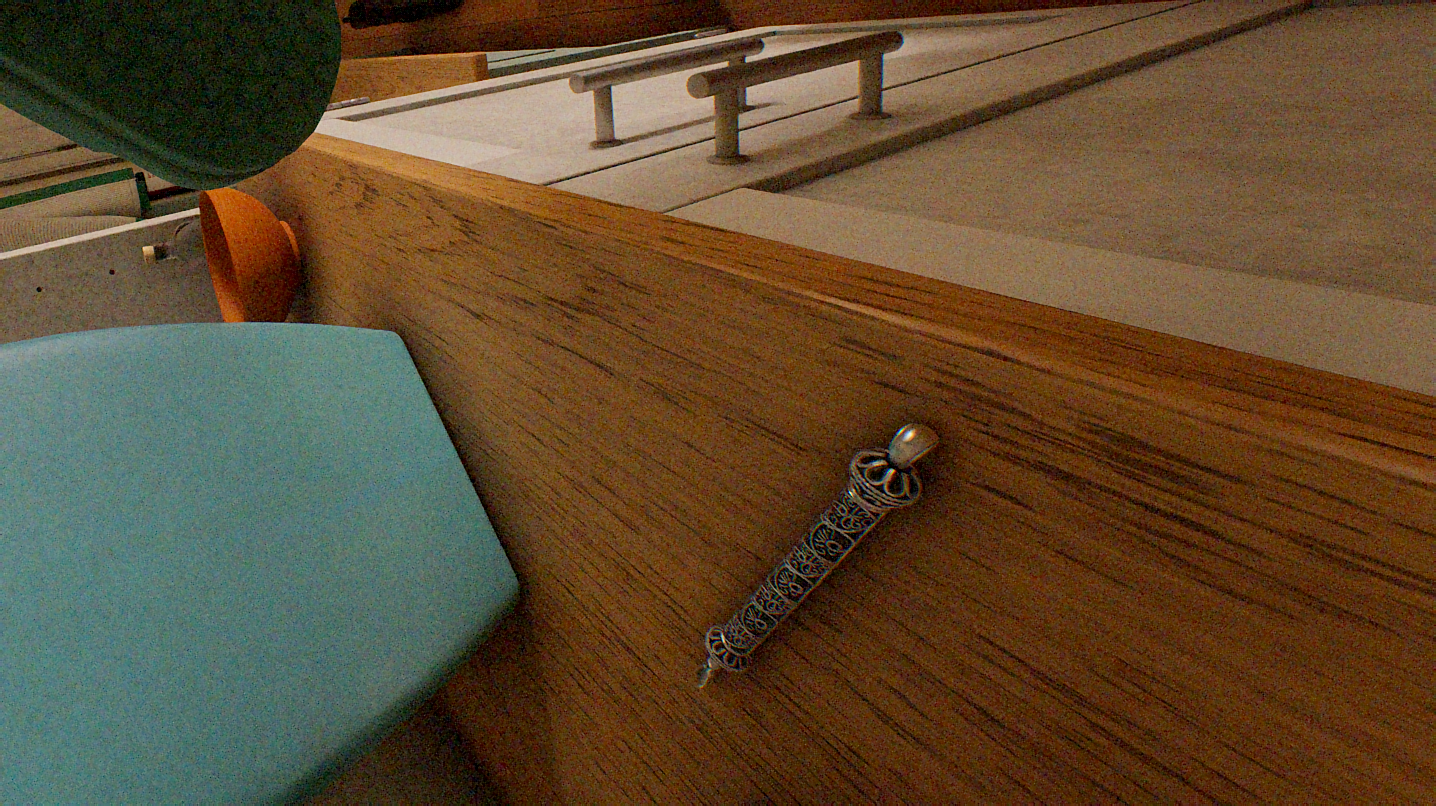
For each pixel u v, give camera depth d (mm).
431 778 324
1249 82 236
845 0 737
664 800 180
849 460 112
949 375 94
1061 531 83
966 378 92
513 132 399
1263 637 66
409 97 616
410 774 328
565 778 236
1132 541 76
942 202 179
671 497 158
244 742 181
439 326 268
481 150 333
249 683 192
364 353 288
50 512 215
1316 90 212
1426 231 116
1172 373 75
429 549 235
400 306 302
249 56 79
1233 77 247
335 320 403
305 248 433
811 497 120
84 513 217
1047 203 164
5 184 2992
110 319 561
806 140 245
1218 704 70
